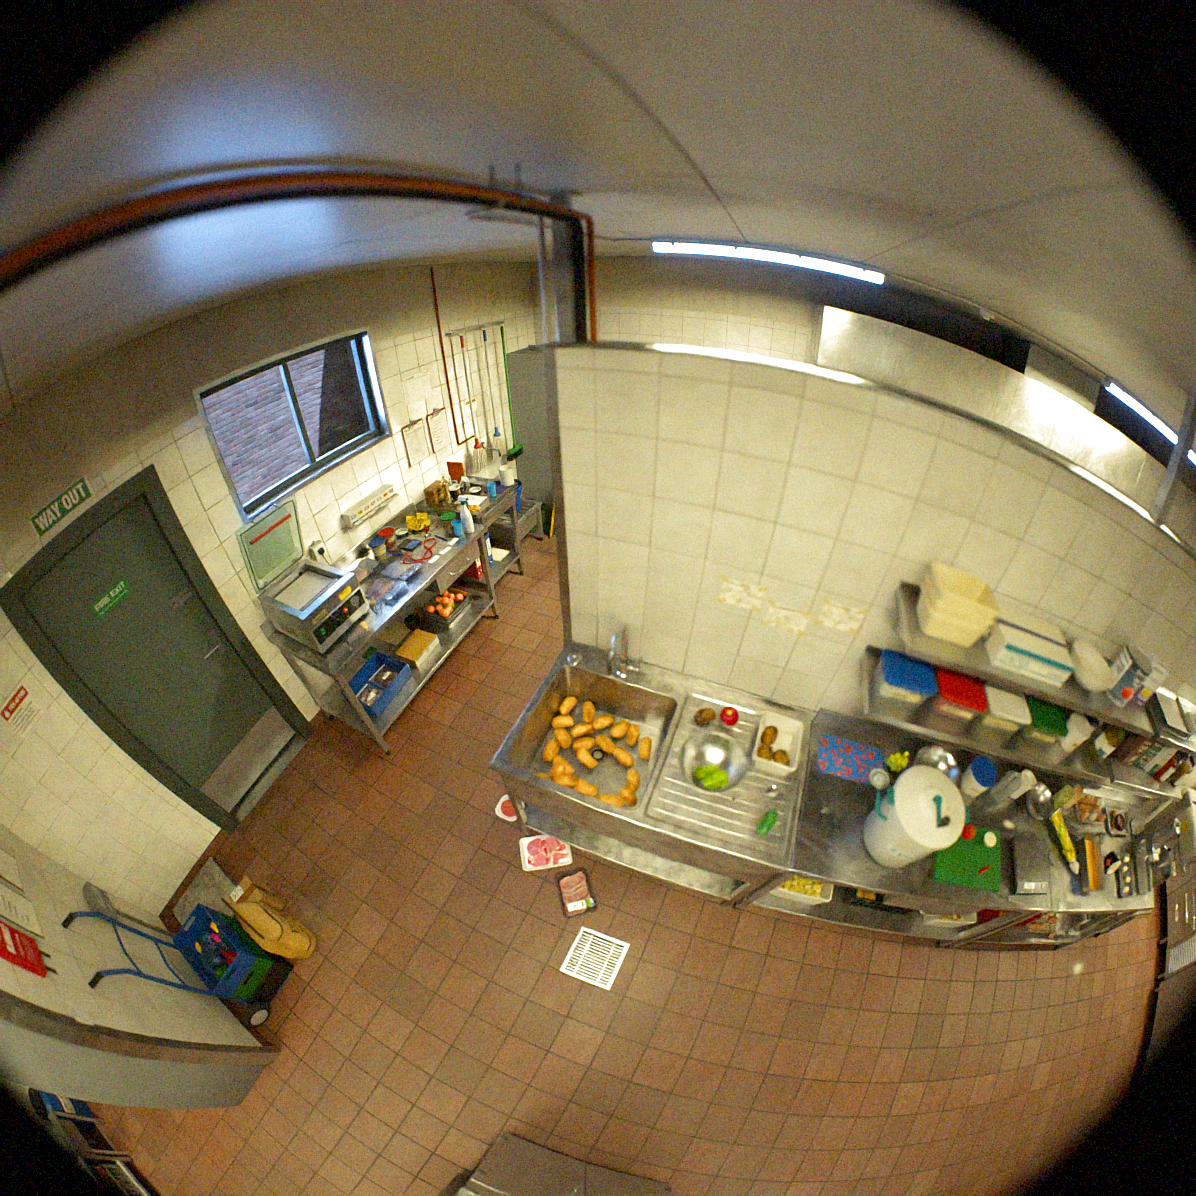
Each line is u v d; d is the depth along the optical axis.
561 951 1.758
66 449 0.885
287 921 1.572
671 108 0.316
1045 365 1.520
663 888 1.974
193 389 1.383
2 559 0.697
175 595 1.701
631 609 1.754
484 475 3.917
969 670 0.907
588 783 1.788
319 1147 0.783
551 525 4.306
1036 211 0.173
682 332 3.338
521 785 1.658
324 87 0.160
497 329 3.348
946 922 1.287
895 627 1.231
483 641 3.365
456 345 2.980
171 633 1.715
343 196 0.369
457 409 3.273
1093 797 0.996
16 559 0.768
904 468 0.944
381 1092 1.130
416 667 2.893
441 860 2.122
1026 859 0.967
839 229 0.868
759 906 1.838
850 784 1.448
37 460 0.762
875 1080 0.962
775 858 1.284
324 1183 0.595
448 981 1.629
